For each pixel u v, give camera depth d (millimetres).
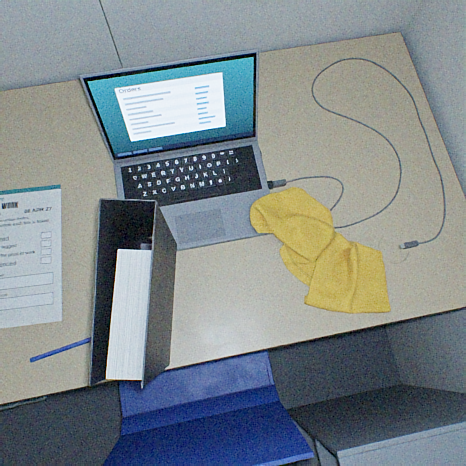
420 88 1015
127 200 562
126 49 953
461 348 1092
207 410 1037
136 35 920
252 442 800
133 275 550
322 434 961
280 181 914
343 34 1051
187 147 919
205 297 850
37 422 1433
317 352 1526
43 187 911
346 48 1044
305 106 991
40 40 881
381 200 924
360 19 1012
